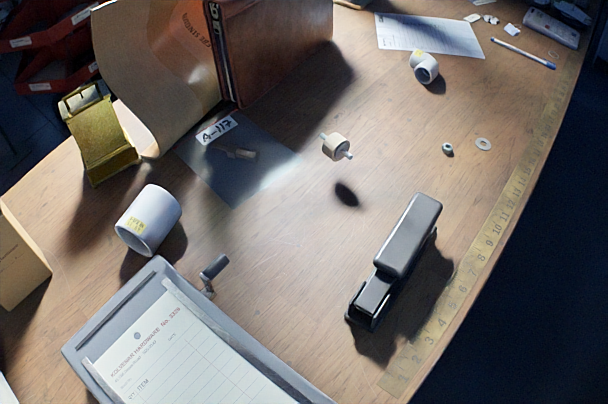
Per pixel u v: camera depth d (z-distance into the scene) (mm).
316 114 652
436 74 679
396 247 452
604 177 1744
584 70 2291
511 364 1280
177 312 395
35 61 1831
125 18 521
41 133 2093
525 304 1406
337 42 775
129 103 554
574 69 737
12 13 1801
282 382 358
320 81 702
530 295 1425
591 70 2299
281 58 670
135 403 342
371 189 563
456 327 446
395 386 411
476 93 678
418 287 477
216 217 547
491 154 594
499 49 766
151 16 556
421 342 438
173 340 379
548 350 1291
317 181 574
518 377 1249
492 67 726
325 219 538
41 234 542
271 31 614
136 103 559
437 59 738
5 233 412
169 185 582
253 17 566
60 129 2094
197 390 353
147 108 565
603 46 2167
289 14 628
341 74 712
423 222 469
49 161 629
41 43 1563
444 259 497
